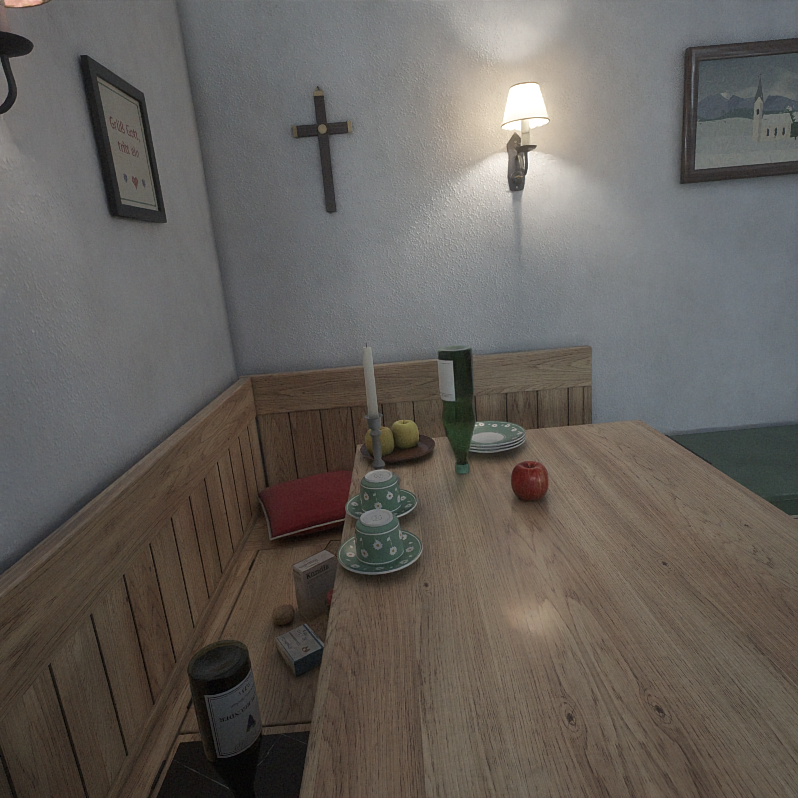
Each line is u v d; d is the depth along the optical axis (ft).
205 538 4.493
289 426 6.397
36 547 2.578
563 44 5.659
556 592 2.657
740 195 6.065
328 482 5.852
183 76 5.494
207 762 3.041
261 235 6.050
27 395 2.781
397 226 6.061
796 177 6.033
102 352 3.526
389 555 2.935
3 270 2.687
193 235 5.380
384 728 1.975
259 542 5.434
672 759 1.764
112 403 3.593
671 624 2.372
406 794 1.726
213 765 3.019
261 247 6.081
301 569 4.103
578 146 5.903
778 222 6.146
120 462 3.628
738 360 6.525
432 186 5.967
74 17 3.544
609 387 6.569
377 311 6.284
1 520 2.529
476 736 1.910
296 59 5.635
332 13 5.542
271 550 5.260
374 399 3.950
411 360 6.432
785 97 5.786
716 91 5.756
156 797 2.862
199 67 5.633
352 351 6.390
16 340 2.736
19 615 2.292
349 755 1.879
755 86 5.753
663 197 6.052
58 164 3.225
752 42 5.614
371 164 5.898
